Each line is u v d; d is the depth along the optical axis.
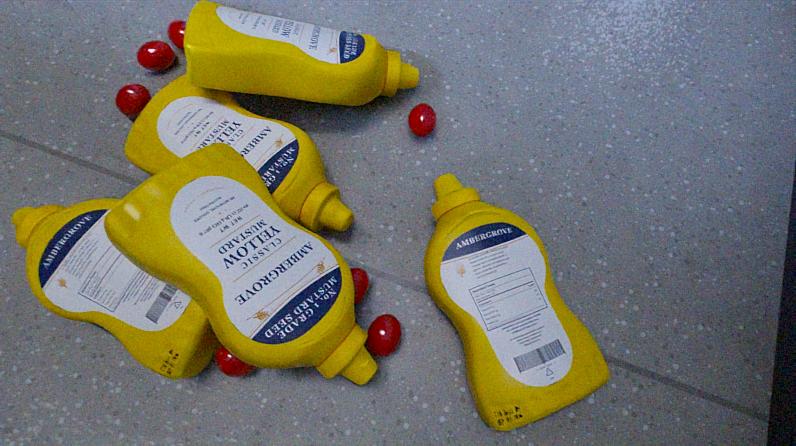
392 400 0.337
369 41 0.378
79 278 0.312
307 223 0.342
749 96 0.426
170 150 0.346
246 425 0.331
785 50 0.444
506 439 0.329
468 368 0.310
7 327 0.352
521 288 0.311
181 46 0.422
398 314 0.358
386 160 0.401
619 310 0.360
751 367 0.347
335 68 0.346
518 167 0.400
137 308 0.305
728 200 0.392
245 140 0.346
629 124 0.415
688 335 0.354
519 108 0.420
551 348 0.297
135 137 0.350
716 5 0.462
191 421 0.331
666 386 0.342
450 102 0.421
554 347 0.297
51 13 0.451
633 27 0.452
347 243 0.376
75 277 0.313
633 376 0.344
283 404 0.335
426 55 0.439
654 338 0.353
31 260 0.316
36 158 0.400
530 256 0.324
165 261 0.258
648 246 0.377
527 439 0.329
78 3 0.456
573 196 0.392
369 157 0.402
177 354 0.296
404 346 0.350
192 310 0.300
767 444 0.329
